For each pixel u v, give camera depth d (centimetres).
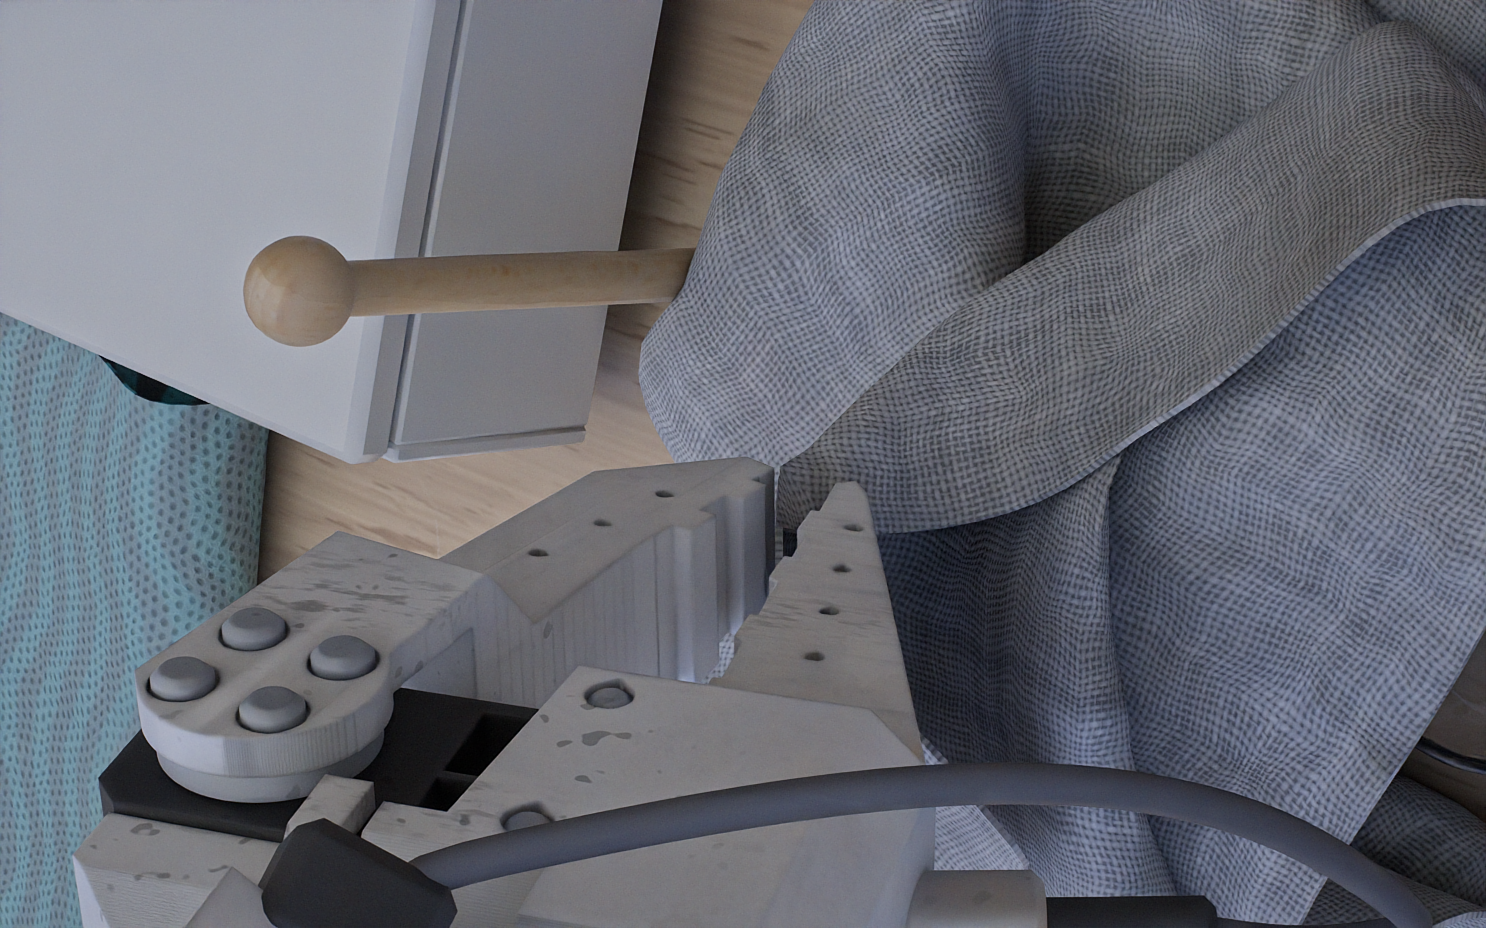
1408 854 35.8
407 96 39.2
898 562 35.9
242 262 41.4
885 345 36.9
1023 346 33.9
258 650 26.9
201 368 42.1
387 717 26.5
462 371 41.4
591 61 41.5
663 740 26.2
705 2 43.4
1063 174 38.6
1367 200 30.5
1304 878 31.8
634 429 44.9
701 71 43.6
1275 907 32.0
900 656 28.9
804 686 28.3
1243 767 32.5
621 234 44.8
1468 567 30.9
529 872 24.6
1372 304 31.5
